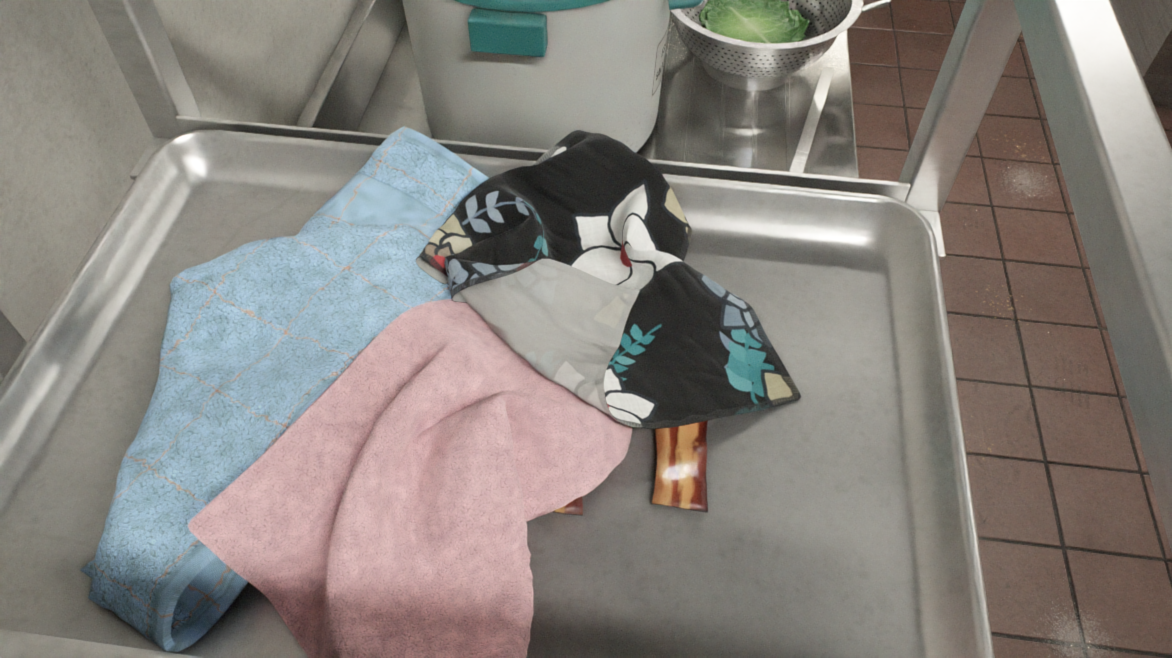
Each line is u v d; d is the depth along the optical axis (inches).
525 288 18.28
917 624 14.99
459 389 16.19
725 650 14.71
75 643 7.58
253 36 37.33
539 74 38.80
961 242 91.98
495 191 19.54
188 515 15.05
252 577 14.90
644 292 18.41
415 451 15.88
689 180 20.31
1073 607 68.41
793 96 49.91
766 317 19.05
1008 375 81.69
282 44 40.09
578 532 15.98
